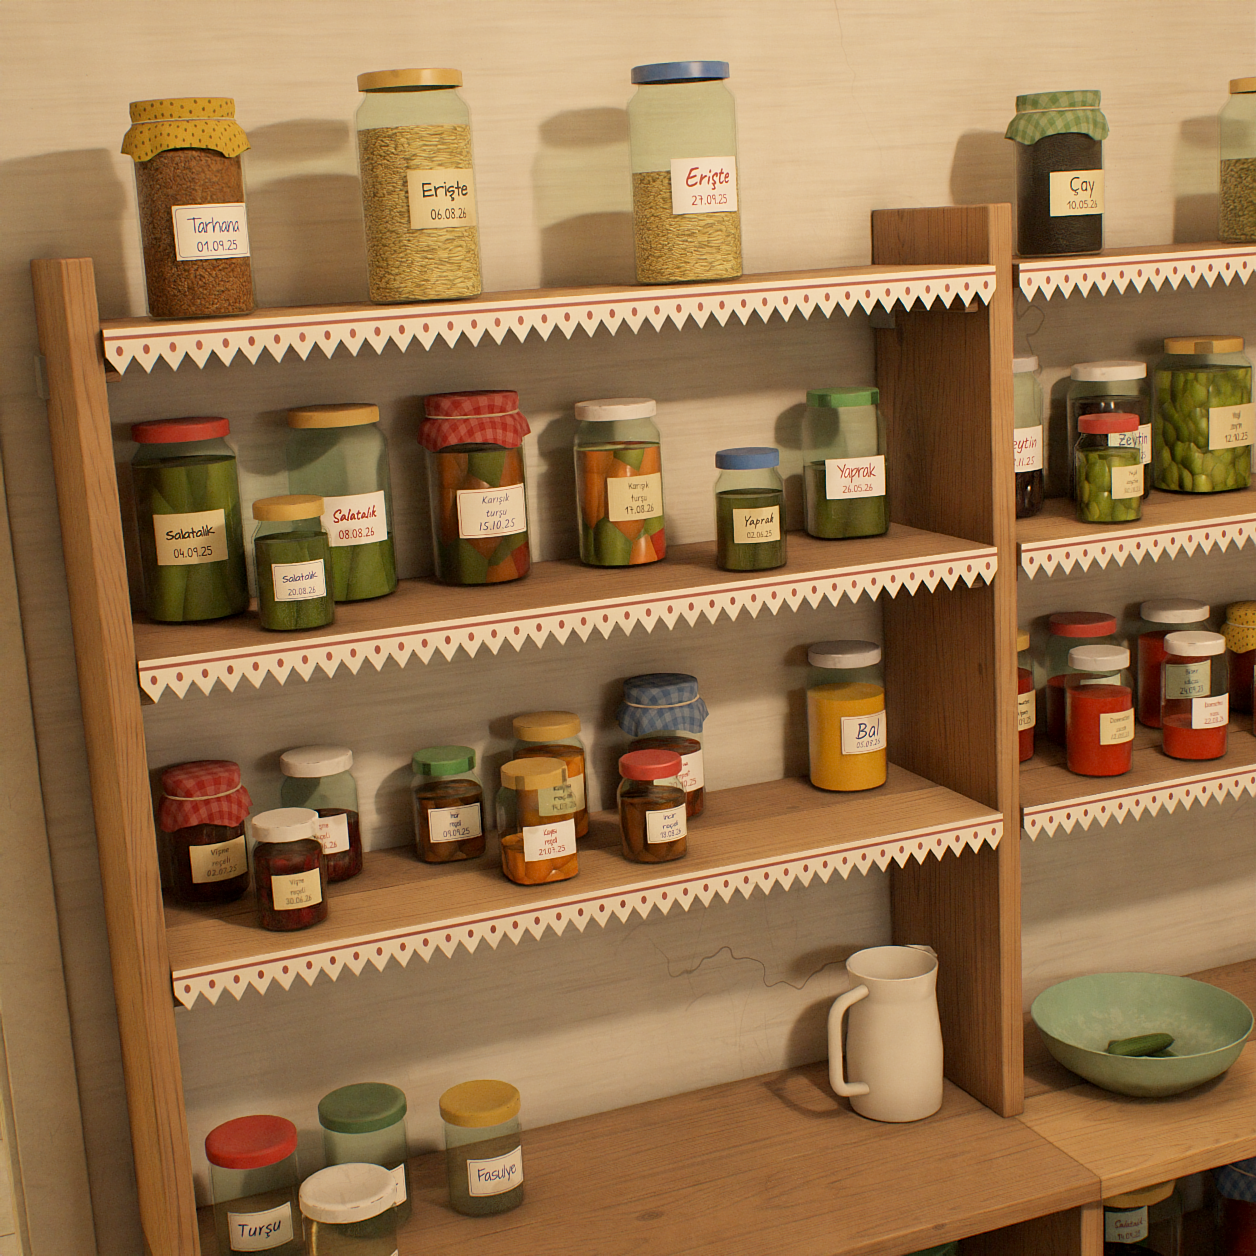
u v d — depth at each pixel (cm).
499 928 190.1
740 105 212.1
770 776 227.7
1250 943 259.9
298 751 201.2
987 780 212.6
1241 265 209.9
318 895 186.9
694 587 192.3
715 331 215.5
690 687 211.2
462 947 216.4
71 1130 202.3
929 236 209.2
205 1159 209.2
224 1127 197.6
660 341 213.2
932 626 219.1
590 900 193.3
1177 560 244.7
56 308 171.2
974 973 220.4
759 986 232.0
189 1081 207.0
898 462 221.4
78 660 191.8
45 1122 201.1
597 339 210.4
